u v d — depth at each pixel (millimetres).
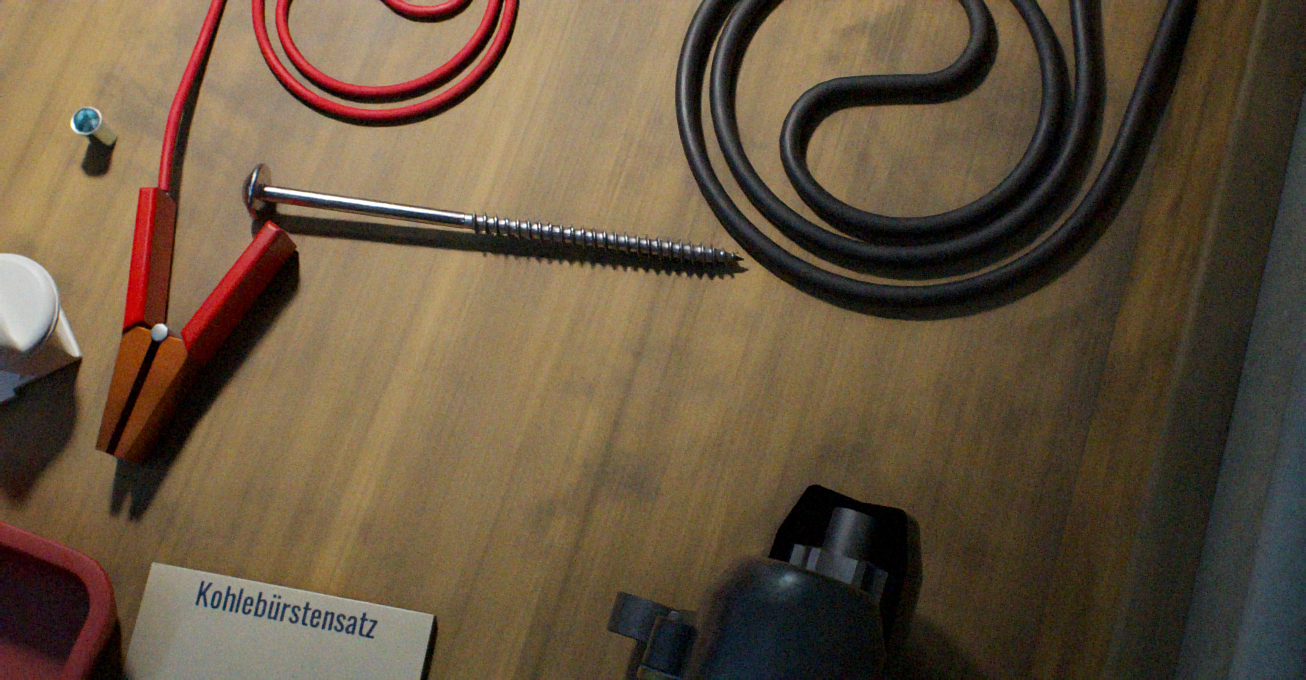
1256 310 358
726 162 440
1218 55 407
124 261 435
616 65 453
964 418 422
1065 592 387
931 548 411
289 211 439
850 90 444
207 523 413
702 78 451
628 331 429
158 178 430
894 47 454
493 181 442
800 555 366
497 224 428
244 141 445
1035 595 408
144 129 446
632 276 434
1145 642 336
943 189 441
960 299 427
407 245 436
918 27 456
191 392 424
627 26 456
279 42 455
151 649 399
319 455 418
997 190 434
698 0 459
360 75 452
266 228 417
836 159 444
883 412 422
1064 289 433
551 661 403
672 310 431
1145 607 338
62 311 429
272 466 418
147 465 418
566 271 434
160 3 458
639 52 454
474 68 449
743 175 436
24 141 445
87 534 412
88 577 379
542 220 438
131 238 437
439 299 431
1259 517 314
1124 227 438
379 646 400
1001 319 430
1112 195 441
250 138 446
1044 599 407
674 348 427
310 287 432
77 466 417
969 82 451
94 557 410
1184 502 345
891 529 386
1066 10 458
